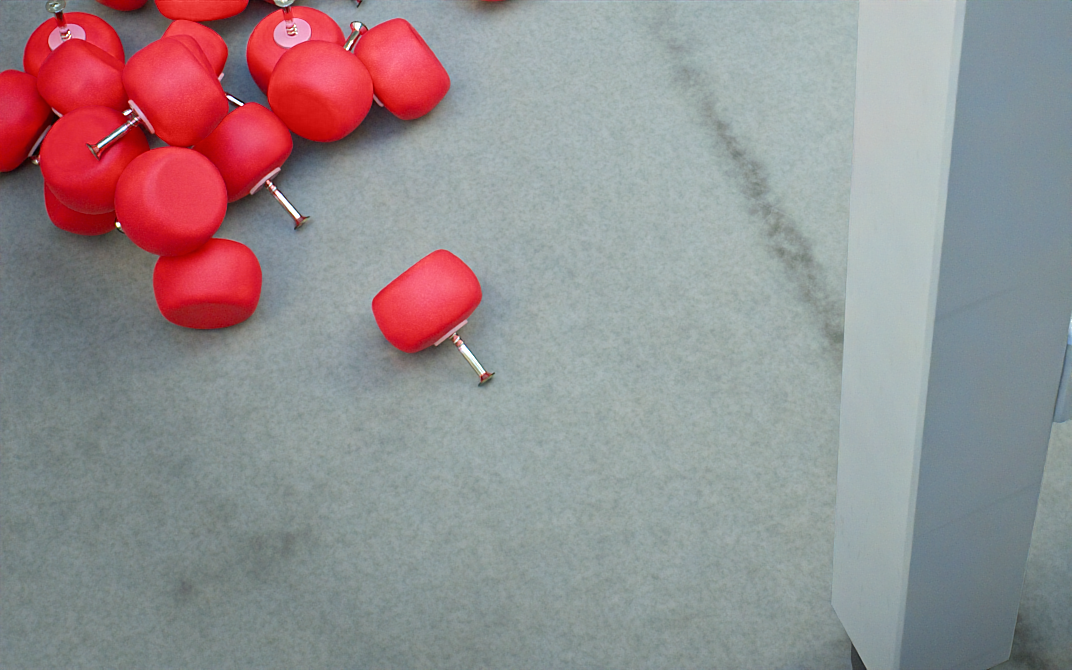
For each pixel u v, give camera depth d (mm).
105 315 954
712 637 872
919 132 598
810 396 933
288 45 1000
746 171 998
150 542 894
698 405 931
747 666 866
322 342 947
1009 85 577
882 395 707
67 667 863
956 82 566
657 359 943
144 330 950
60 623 874
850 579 819
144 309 956
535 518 901
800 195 990
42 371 938
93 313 955
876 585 790
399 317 917
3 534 895
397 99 987
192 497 906
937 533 742
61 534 895
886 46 599
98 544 893
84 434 921
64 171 919
